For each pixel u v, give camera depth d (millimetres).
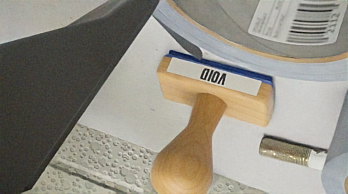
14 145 100
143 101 475
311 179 481
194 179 367
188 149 373
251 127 449
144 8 143
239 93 383
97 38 126
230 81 386
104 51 126
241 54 289
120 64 442
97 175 562
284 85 390
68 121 112
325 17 279
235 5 289
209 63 396
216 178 561
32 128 104
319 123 411
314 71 279
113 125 531
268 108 388
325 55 268
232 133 466
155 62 423
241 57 291
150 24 388
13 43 107
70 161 567
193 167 368
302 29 282
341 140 337
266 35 285
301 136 434
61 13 415
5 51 105
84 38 123
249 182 526
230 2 289
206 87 388
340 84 368
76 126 580
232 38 284
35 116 106
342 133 340
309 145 440
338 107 388
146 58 423
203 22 282
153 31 394
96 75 122
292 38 281
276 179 503
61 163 566
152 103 473
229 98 388
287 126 429
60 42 117
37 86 108
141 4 143
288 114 416
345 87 368
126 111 500
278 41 282
